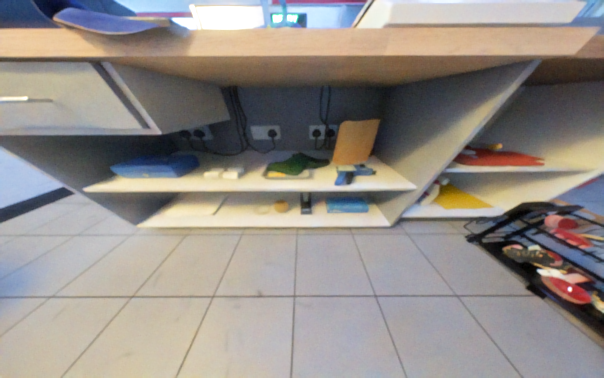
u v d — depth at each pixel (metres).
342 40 0.229
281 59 0.264
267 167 0.657
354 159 0.735
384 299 0.507
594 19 0.289
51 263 0.625
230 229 0.791
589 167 0.547
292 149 0.960
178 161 0.606
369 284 0.549
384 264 0.617
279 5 1.089
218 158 0.829
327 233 0.765
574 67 0.331
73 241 0.725
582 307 0.472
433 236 0.746
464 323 0.451
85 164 0.546
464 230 0.780
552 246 0.692
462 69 0.347
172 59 0.261
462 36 0.226
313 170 0.677
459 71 0.369
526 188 0.714
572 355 0.393
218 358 0.391
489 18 0.222
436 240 0.724
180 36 0.225
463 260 0.632
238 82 0.548
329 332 0.434
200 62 0.281
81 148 0.537
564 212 0.558
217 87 0.613
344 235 0.753
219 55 0.241
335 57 0.253
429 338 0.423
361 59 0.265
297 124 0.840
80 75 0.270
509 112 0.771
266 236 0.749
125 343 0.416
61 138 0.492
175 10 2.333
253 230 0.784
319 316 0.467
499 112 0.796
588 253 0.412
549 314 0.470
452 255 0.652
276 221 0.734
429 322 0.453
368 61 0.278
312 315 0.469
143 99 0.327
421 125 0.520
